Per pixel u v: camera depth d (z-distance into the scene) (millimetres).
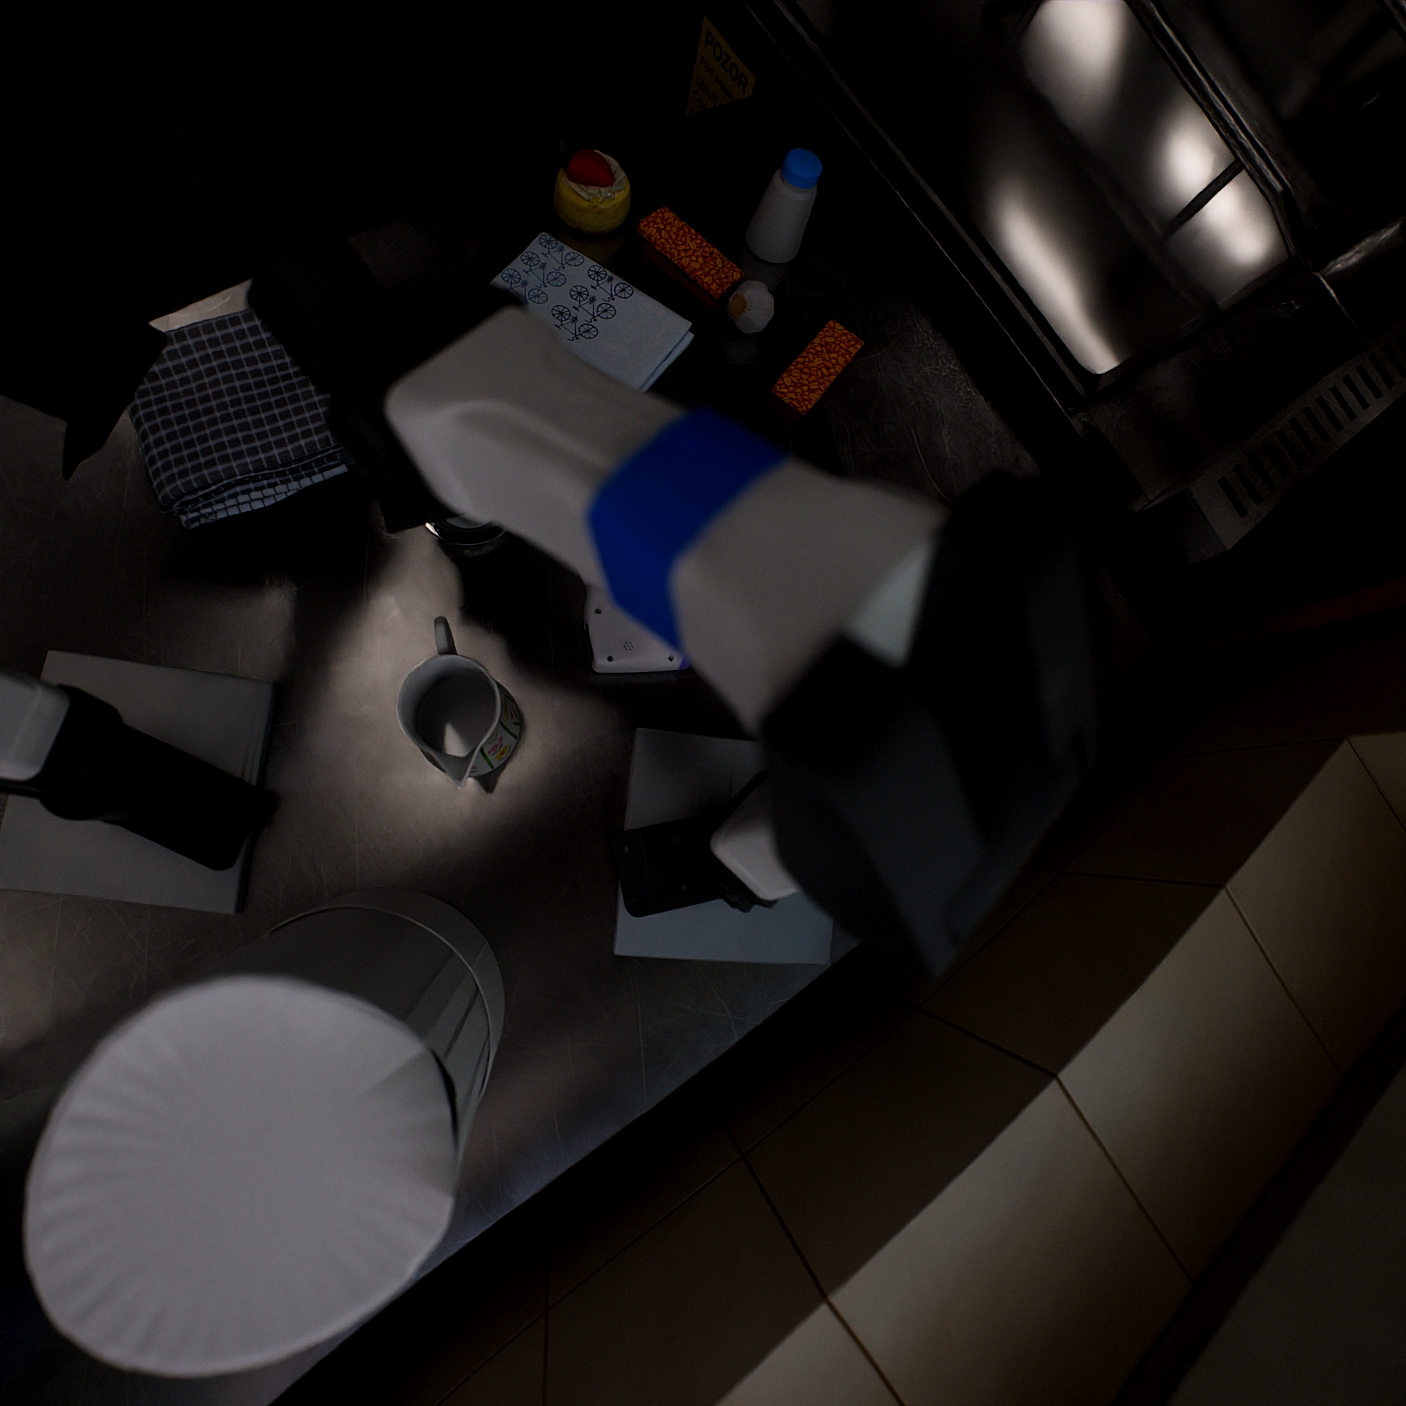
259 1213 263
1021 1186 423
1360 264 756
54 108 279
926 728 139
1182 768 704
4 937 461
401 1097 287
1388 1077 478
